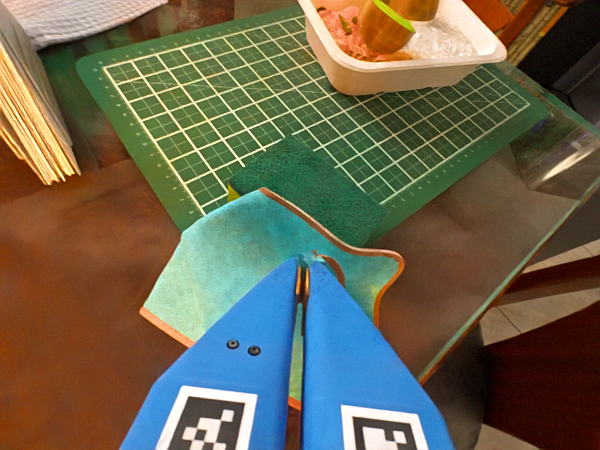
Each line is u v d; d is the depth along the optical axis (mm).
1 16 197
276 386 75
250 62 320
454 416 469
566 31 645
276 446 63
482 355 529
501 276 263
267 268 211
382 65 275
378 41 288
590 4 599
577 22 628
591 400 383
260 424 66
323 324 97
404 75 307
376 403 72
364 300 217
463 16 355
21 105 196
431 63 289
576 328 425
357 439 64
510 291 518
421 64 286
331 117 302
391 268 192
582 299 1202
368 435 66
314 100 309
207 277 193
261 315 98
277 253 208
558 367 432
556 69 713
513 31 611
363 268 185
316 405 72
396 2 343
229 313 98
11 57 190
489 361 543
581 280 428
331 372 80
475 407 485
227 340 87
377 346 90
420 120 322
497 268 266
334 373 80
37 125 206
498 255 272
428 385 482
